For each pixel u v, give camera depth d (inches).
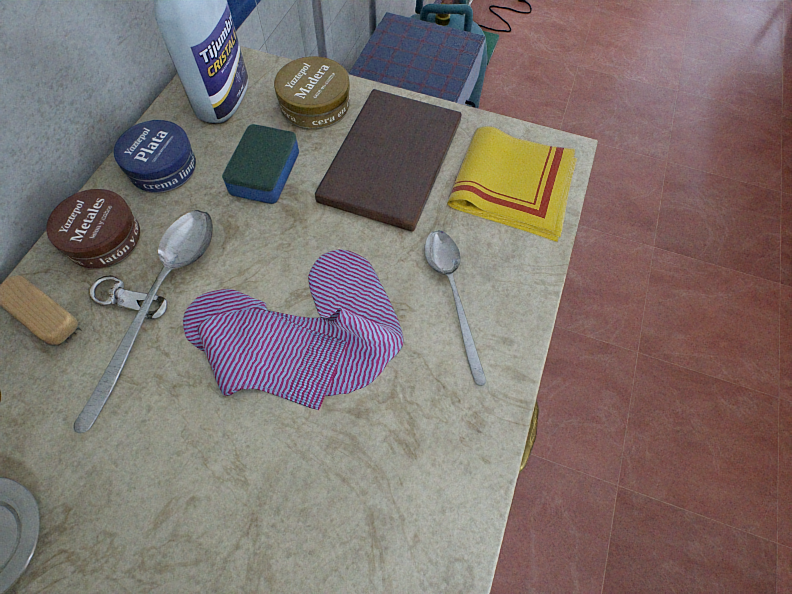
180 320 21.94
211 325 21.11
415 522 18.38
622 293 63.47
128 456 19.29
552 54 84.22
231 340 20.91
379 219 24.23
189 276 22.96
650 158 73.93
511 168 25.91
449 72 43.02
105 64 25.09
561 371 58.60
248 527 18.22
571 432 55.37
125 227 22.38
